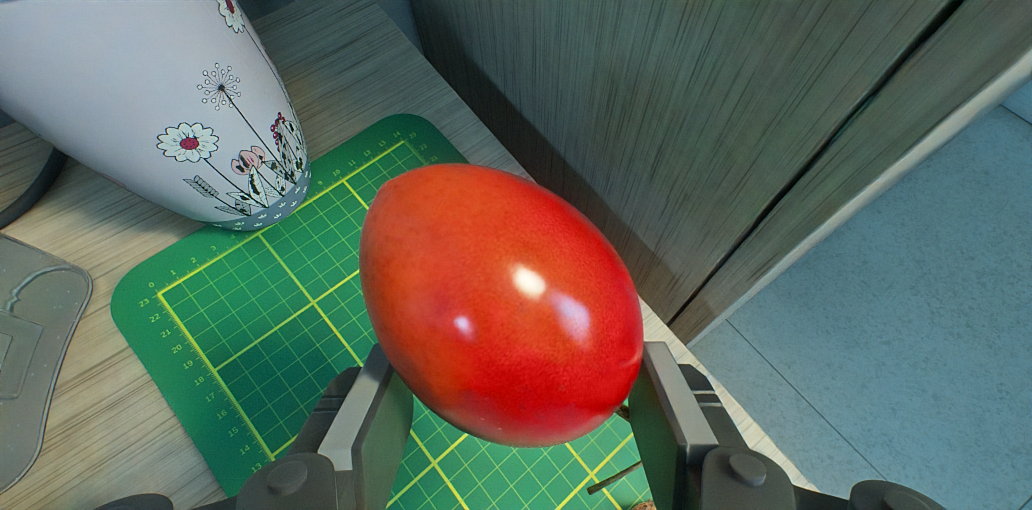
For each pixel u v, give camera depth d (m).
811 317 0.823
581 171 0.350
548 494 0.244
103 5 0.173
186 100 0.205
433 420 0.255
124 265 0.286
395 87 0.332
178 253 0.286
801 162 0.197
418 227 0.089
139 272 0.282
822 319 0.822
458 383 0.092
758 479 0.081
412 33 0.472
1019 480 0.747
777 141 0.200
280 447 0.251
